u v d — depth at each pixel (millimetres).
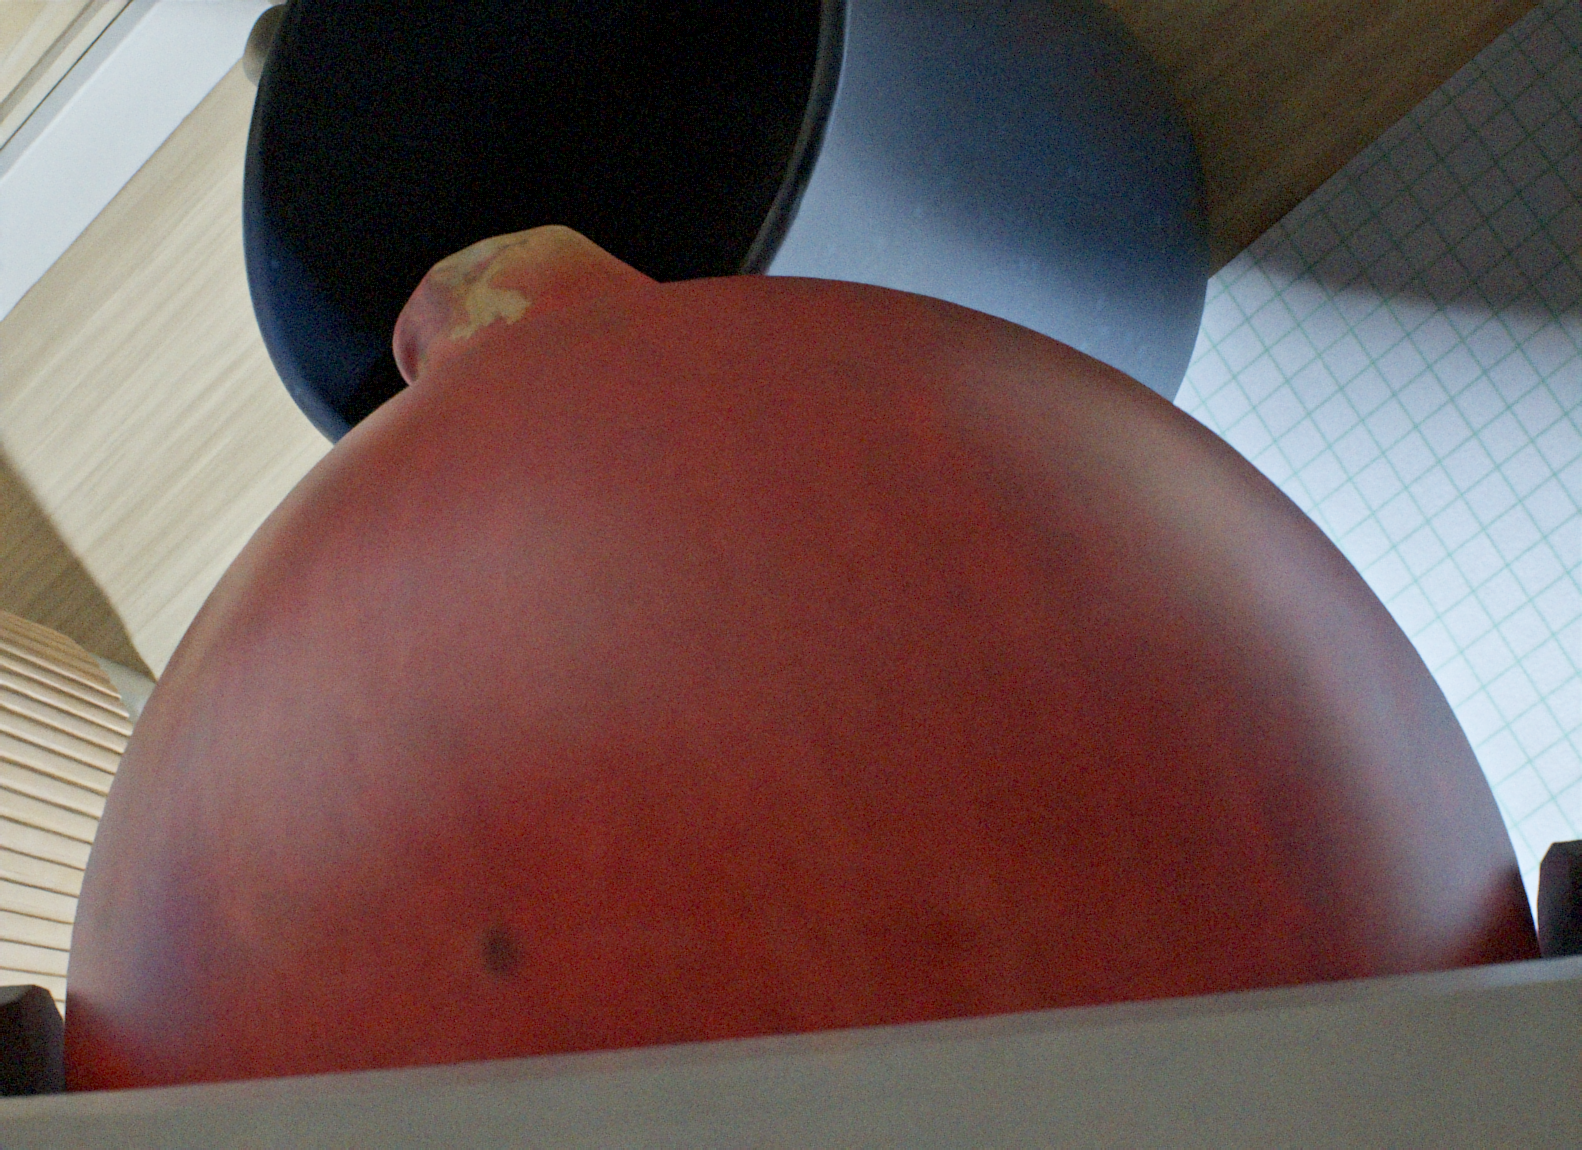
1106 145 291
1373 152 313
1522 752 290
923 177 264
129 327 449
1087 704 103
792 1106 68
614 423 113
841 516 107
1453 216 305
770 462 109
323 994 103
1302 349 314
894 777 100
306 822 106
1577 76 299
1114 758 102
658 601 105
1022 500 109
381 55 312
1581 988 70
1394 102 313
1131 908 99
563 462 112
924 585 105
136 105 441
